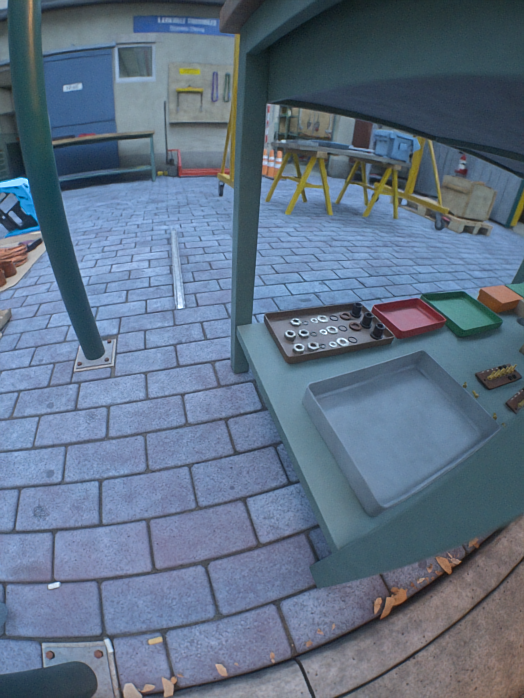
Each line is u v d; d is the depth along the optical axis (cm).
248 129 42.5
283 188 346.4
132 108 355.5
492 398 51.6
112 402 68.7
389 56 16.4
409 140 207.1
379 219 251.7
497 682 16.7
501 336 71.9
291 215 228.1
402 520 18.7
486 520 11.4
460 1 9.0
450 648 24.3
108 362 79.3
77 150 363.0
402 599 34.3
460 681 19.2
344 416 47.9
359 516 34.0
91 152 373.2
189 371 79.9
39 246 157.5
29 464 51.3
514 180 337.2
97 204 253.7
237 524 47.6
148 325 96.1
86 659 24.4
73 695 16.0
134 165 413.9
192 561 41.4
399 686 21.1
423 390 53.2
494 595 29.6
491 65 9.8
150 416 66.5
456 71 12.0
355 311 72.9
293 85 31.5
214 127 414.0
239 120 42.5
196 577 39.1
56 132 333.2
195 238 168.6
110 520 45.4
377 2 14.7
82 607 31.5
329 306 74.0
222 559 42.1
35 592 31.2
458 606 29.8
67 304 66.6
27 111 37.7
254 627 32.8
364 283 132.0
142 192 299.5
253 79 37.2
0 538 36.9
